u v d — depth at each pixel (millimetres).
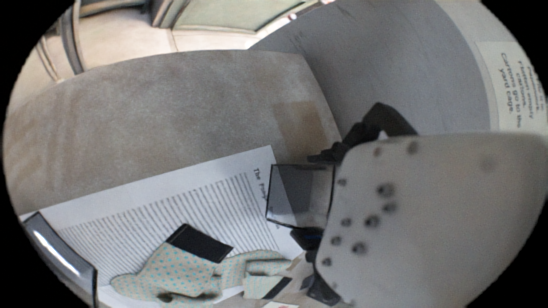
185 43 863
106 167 81
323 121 270
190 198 125
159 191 108
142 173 101
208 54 142
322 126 266
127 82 92
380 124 84
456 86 139
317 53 260
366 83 241
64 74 298
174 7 515
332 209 84
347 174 80
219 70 152
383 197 50
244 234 154
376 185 57
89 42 345
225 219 143
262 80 190
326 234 79
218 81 151
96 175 74
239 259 141
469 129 152
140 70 98
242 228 153
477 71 95
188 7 554
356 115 286
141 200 97
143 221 93
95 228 61
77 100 61
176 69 121
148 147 107
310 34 241
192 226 121
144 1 397
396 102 225
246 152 168
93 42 370
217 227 136
